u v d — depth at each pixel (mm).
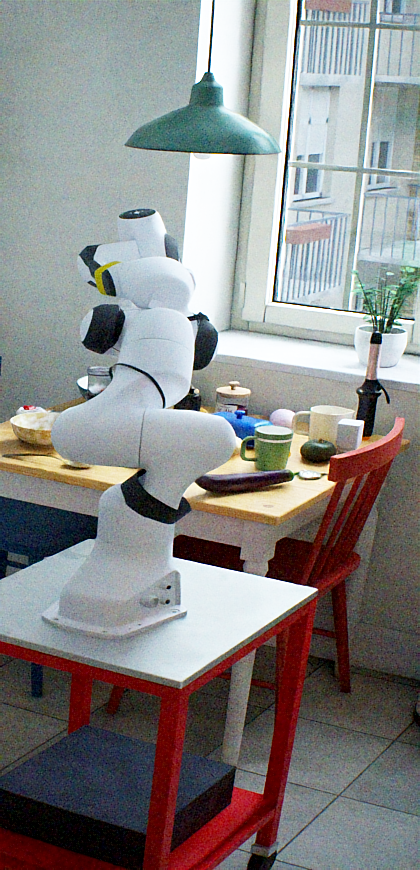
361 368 3274
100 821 2196
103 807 2238
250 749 3000
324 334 3550
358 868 2526
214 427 2070
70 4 3330
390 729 3102
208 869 2242
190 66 3224
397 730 3097
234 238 3584
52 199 3518
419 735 3073
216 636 2096
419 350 3433
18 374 3724
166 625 2132
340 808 2751
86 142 3422
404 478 3257
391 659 3386
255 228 3536
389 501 3293
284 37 3343
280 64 3370
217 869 2520
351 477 2761
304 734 3074
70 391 3657
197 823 2312
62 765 2375
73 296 3570
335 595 3174
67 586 2132
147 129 2792
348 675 3266
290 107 3430
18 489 2974
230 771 2371
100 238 3482
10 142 3531
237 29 3334
